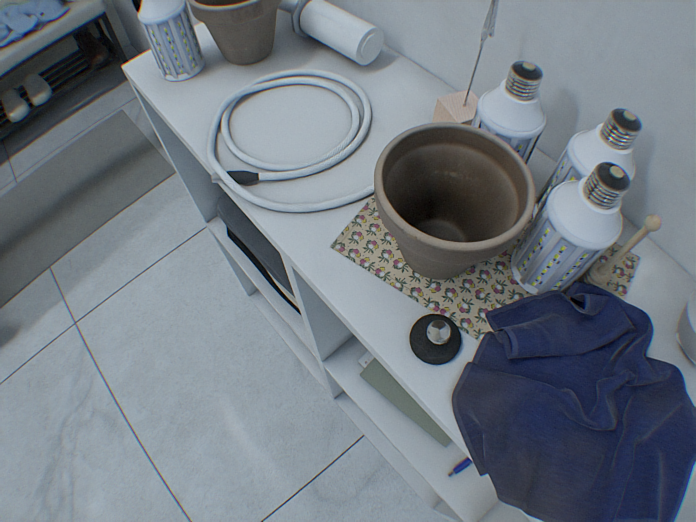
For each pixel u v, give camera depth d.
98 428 1.052
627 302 0.351
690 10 0.232
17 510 0.933
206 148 0.443
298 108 0.467
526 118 0.315
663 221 0.358
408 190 0.349
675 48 0.258
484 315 0.348
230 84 0.491
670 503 0.269
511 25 0.365
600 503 0.268
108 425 1.057
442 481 0.632
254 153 0.437
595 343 0.319
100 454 1.020
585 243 0.274
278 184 0.417
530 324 0.326
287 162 0.430
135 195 1.409
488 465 0.286
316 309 0.530
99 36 1.726
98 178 1.454
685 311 0.313
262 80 0.484
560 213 0.281
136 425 1.059
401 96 0.473
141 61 0.526
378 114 0.460
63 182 1.454
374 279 0.367
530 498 0.279
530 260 0.333
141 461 1.015
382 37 0.478
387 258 0.375
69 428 1.049
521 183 0.297
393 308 0.355
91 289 1.251
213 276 1.264
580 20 0.307
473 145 0.323
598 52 0.313
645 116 0.314
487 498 0.616
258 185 0.417
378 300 0.358
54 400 1.085
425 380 0.326
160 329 1.187
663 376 0.295
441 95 0.473
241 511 0.962
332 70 0.497
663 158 0.322
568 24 0.318
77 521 0.932
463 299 0.356
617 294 0.353
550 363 0.321
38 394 1.092
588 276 0.341
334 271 0.372
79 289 1.251
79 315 1.210
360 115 0.460
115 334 1.181
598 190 0.253
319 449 1.033
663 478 0.275
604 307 0.332
